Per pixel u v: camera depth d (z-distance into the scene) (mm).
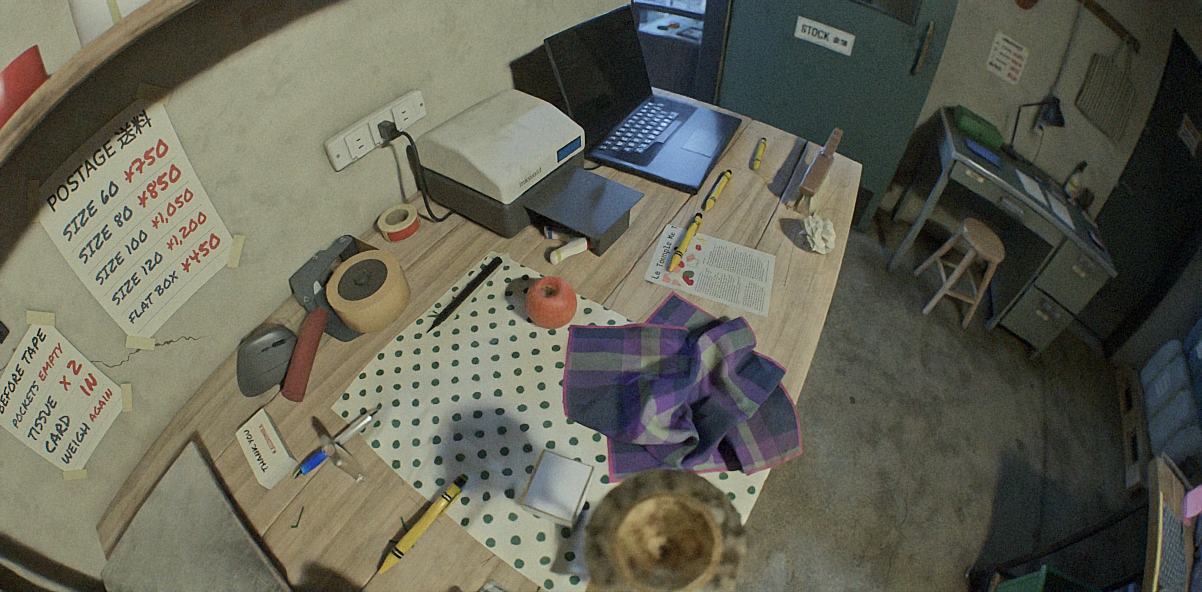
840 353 1523
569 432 462
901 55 1262
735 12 1589
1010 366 1412
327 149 532
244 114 405
